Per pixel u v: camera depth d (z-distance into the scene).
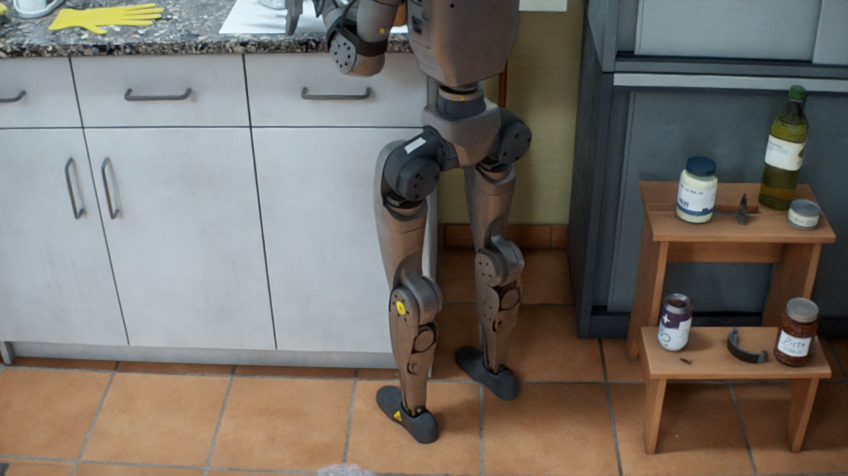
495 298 2.208
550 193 2.780
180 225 2.180
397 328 2.113
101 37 1.950
